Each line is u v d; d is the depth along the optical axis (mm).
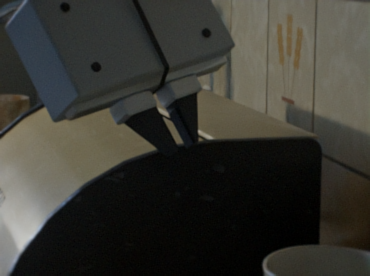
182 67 689
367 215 955
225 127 887
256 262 840
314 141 838
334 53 1021
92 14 658
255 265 840
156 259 819
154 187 810
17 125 1144
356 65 970
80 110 641
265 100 1233
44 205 840
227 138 826
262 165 830
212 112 972
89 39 649
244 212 832
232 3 1353
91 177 824
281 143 831
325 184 1054
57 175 885
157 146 670
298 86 1122
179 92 681
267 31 1220
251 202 832
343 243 1012
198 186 819
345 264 659
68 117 648
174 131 891
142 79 666
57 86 644
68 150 933
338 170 1019
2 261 848
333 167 1032
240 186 828
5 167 1036
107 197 802
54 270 800
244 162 825
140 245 814
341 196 1014
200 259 828
